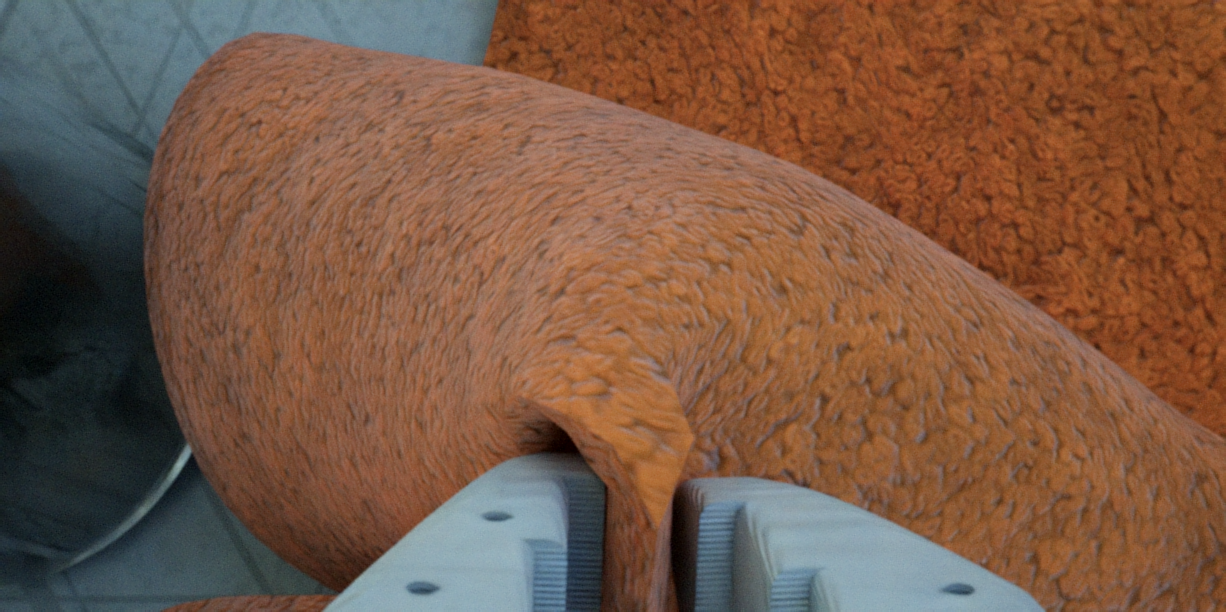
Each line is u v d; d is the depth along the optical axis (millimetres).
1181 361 236
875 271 180
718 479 165
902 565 151
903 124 249
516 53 267
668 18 260
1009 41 242
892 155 250
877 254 182
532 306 168
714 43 258
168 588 268
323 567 228
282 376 212
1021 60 242
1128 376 201
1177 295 236
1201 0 234
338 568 224
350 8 276
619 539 157
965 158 246
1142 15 236
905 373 180
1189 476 200
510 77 215
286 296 211
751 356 170
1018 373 189
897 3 247
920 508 183
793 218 178
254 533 236
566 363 160
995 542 187
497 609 144
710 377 167
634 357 160
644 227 170
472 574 148
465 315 181
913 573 150
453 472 181
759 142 257
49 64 282
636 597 156
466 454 177
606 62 264
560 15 265
